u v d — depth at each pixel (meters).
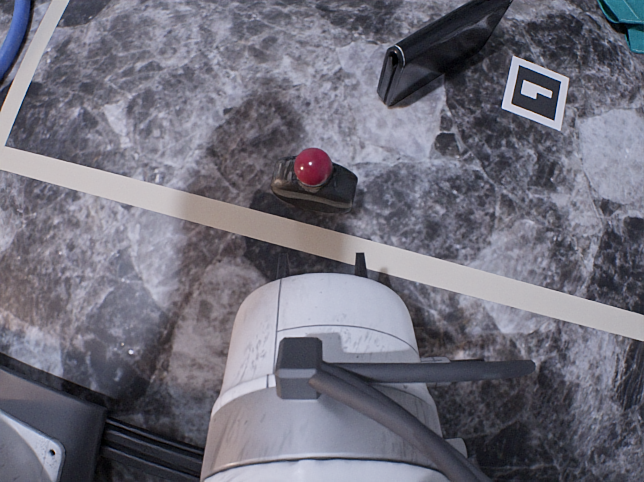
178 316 0.255
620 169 0.272
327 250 0.261
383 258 0.261
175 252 0.260
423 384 0.125
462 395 0.249
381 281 0.259
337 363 0.096
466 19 0.218
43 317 0.253
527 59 0.283
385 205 0.266
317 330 0.126
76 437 0.218
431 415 0.108
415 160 0.270
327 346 0.121
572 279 0.260
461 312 0.257
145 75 0.278
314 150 0.195
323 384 0.089
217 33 0.283
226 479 0.087
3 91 0.277
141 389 0.248
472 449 0.245
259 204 0.265
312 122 0.273
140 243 0.261
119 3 0.287
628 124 0.277
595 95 0.280
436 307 0.257
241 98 0.275
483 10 0.219
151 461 0.225
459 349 0.253
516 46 0.284
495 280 0.259
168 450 0.225
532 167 0.271
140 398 0.247
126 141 0.271
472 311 0.257
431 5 0.288
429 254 0.262
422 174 0.269
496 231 0.264
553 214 0.266
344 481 0.080
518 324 0.256
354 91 0.277
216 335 0.253
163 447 0.226
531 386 0.250
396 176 0.269
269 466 0.084
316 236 0.262
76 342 0.251
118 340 0.252
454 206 0.266
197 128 0.272
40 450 0.211
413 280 0.259
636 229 0.266
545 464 0.243
